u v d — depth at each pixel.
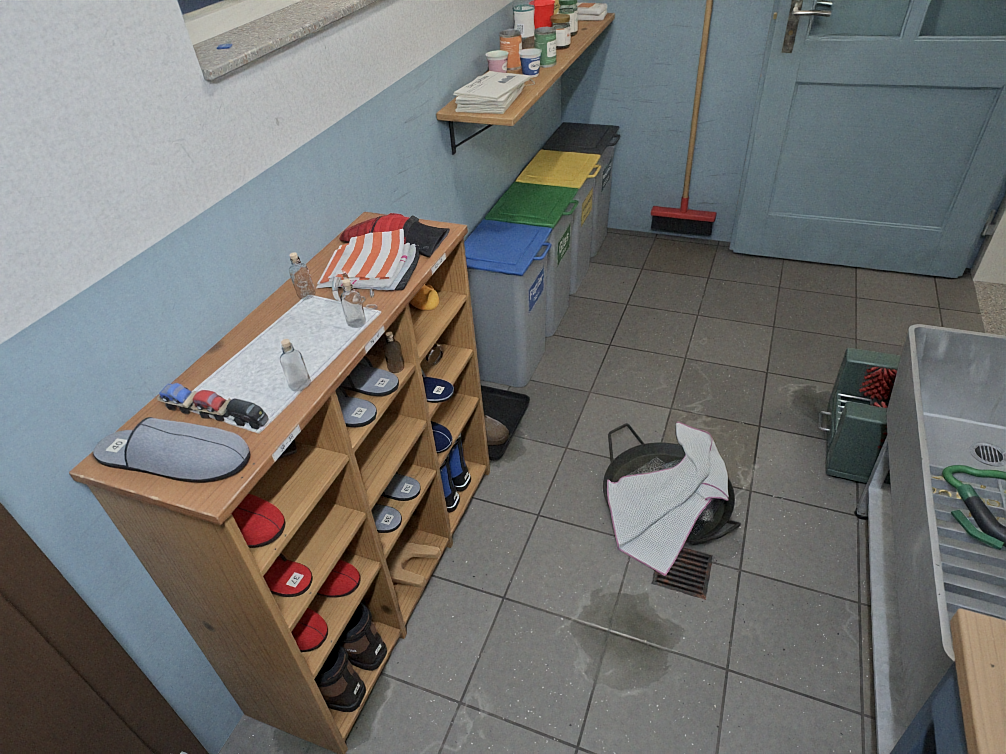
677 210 3.251
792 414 2.377
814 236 3.017
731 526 2.035
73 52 1.004
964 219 2.766
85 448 1.139
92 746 1.196
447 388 1.767
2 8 0.911
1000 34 2.470
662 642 1.773
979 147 2.596
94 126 1.052
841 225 2.947
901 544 1.423
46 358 1.047
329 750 1.626
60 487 1.111
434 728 1.647
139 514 1.150
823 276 3.018
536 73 2.242
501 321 2.380
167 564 1.249
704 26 2.724
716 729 1.607
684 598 1.865
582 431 2.376
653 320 2.850
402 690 1.721
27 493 1.061
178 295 1.258
